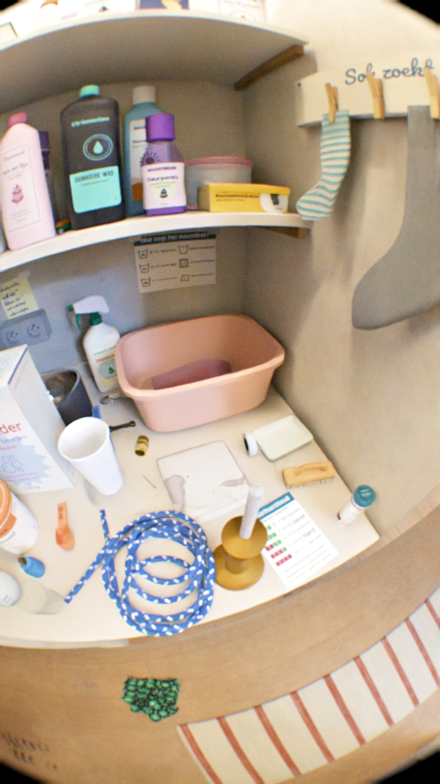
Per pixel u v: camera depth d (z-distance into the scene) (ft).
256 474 1.595
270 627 2.663
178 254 2.029
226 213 1.087
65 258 1.735
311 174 1.097
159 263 2.029
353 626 2.429
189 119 1.305
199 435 1.855
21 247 0.996
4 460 1.217
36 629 0.781
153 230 1.033
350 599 2.792
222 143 1.501
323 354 1.544
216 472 1.584
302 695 1.684
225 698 1.798
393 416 1.082
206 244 2.043
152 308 2.267
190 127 1.355
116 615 0.937
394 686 1.316
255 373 1.674
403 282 0.712
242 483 1.527
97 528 1.316
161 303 2.266
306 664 2.105
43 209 0.936
